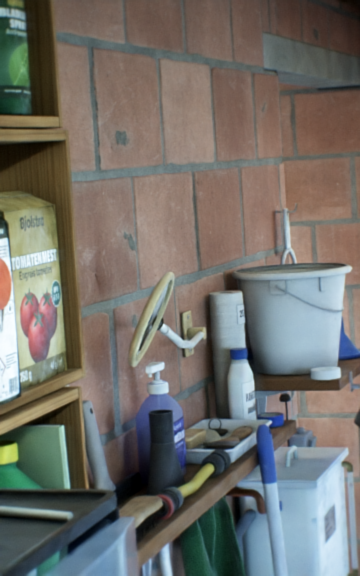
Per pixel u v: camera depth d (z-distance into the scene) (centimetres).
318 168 408.9
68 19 195.1
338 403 415.2
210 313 250.5
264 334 258.1
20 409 136.6
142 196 222.1
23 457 147.4
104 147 206.9
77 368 152.6
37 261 144.2
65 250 151.6
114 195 210.3
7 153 152.6
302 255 413.5
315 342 256.6
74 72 196.4
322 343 257.4
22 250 140.6
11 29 138.9
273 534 227.5
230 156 270.2
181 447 211.6
